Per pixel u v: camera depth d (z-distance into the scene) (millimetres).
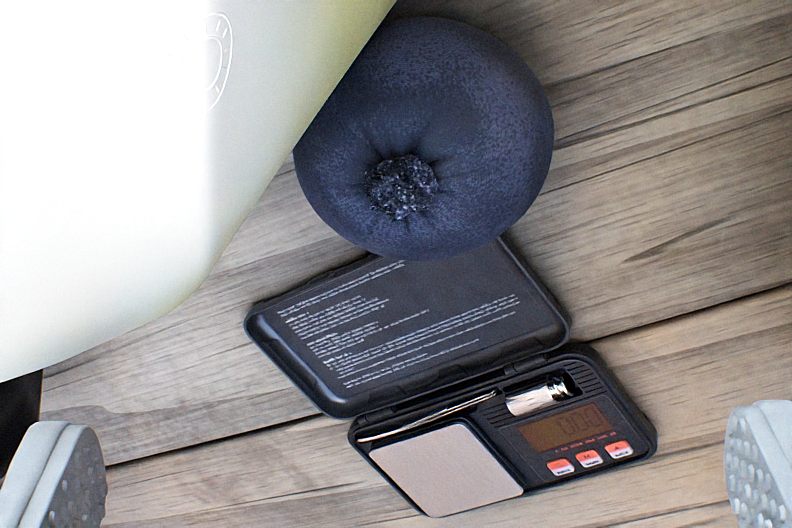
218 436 528
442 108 303
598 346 443
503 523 522
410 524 537
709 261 404
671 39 353
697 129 372
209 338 488
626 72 365
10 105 160
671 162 382
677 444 465
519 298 433
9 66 156
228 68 189
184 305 479
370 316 457
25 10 152
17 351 189
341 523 549
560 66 369
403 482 492
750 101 360
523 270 413
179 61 176
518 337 446
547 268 423
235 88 196
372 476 521
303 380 481
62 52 161
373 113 304
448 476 483
